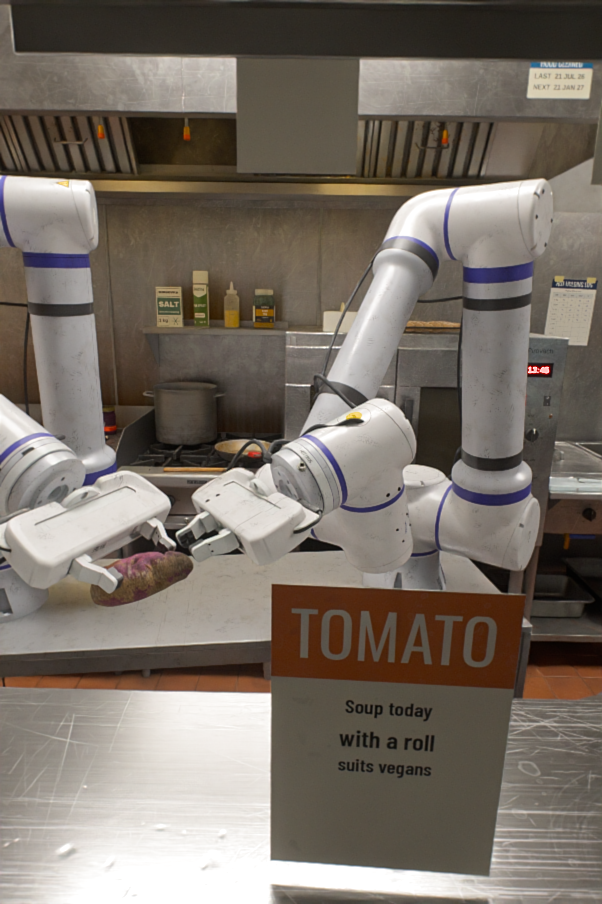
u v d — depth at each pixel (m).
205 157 2.543
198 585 1.375
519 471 1.131
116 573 0.588
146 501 0.692
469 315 1.026
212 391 2.509
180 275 2.689
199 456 2.316
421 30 0.341
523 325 1.008
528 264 0.968
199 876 0.278
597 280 2.672
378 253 1.015
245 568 1.468
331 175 2.464
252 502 0.668
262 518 0.616
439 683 0.247
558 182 2.572
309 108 0.357
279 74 0.352
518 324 1.001
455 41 0.343
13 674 1.111
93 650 1.116
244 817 0.310
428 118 1.534
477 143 2.336
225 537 0.627
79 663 1.122
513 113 1.506
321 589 0.239
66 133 2.336
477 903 0.268
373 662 0.246
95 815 0.310
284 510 0.616
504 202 0.918
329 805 0.267
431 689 0.248
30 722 0.378
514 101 1.499
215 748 0.358
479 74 1.484
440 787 0.261
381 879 0.278
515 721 0.386
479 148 2.351
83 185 1.026
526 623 1.233
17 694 0.405
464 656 0.243
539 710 0.397
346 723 0.255
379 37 0.343
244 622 1.218
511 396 1.054
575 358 2.765
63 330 1.080
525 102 1.499
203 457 2.317
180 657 1.145
